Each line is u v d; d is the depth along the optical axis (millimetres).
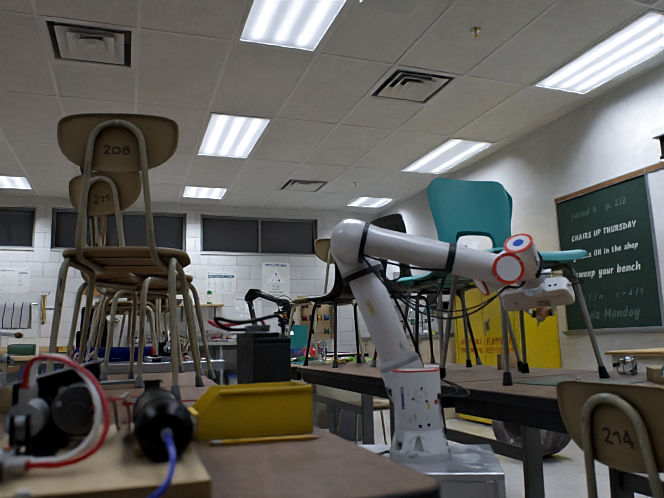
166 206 8019
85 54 3858
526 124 5429
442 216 2098
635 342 4375
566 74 4375
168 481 497
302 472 630
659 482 939
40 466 545
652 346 4224
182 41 3747
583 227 4919
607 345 4642
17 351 5545
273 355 1098
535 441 2082
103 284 2172
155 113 4915
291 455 726
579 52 4020
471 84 4529
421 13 3504
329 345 8499
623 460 1022
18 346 5556
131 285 2330
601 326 4693
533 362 5032
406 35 3761
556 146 5283
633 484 1633
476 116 5205
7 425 615
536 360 5046
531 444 2074
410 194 8003
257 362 1085
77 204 2110
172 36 3680
